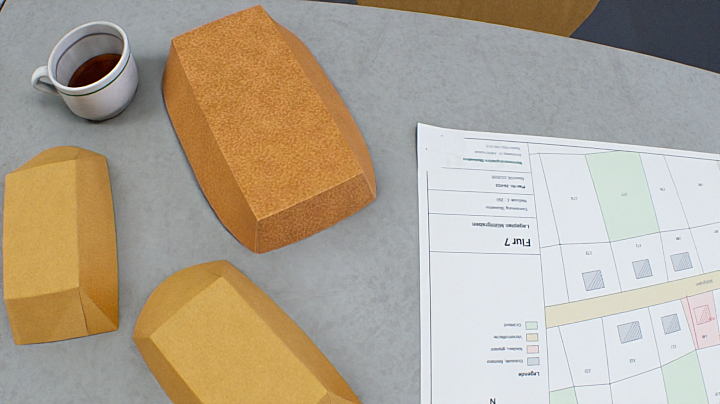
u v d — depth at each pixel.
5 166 0.474
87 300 0.398
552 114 0.536
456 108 0.530
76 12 0.558
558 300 0.456
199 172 0.470
